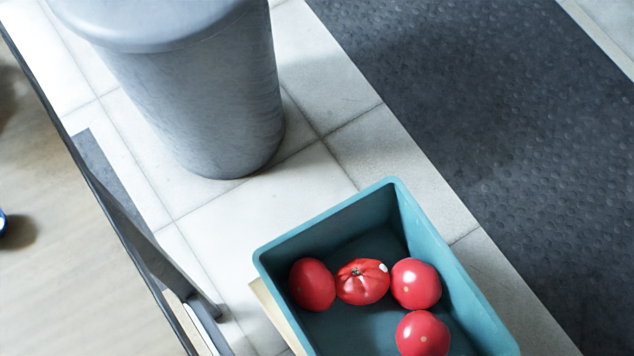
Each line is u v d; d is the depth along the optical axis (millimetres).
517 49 1565
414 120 1494
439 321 991
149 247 887
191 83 1038
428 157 1466
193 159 1335
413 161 1463
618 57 1568
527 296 1359
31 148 448
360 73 1539
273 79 1237
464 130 1487
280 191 1432
